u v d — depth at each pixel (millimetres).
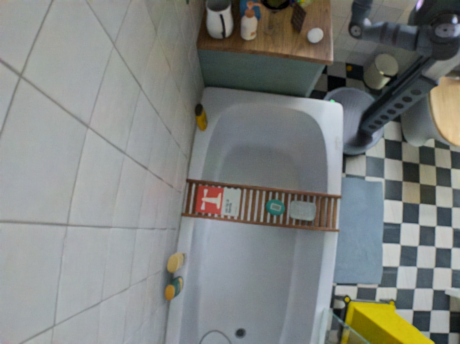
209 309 1471
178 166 1026
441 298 1576
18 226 258
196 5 911
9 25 211
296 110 1282
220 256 1535
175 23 718
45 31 257
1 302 236
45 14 253
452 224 1683
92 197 424
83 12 315
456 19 635
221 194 1159
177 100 881
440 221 1688
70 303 367
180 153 1032
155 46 605
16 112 239
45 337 307
